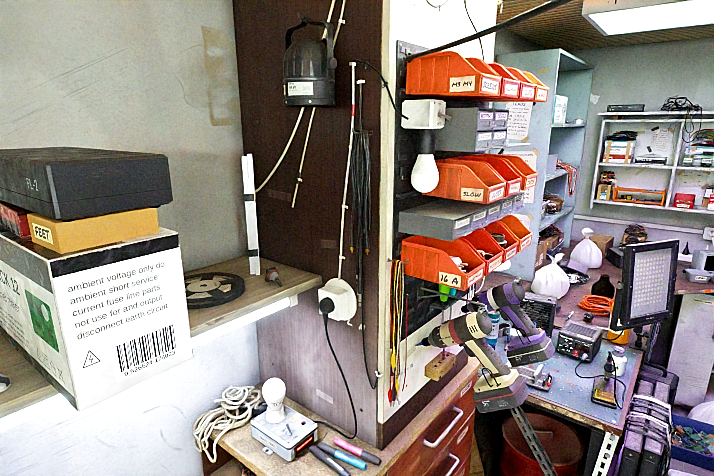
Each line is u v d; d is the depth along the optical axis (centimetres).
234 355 126.1
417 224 90.3
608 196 302.4
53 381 60.2
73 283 52.7
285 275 106.1
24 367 66.3
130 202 55.9
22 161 52.3
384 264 93.0
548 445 176.4
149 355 62.4
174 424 113.8
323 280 106.5
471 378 146.1
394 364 97.2
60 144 82.9
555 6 43.7
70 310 52.9
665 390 174.8
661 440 146.6
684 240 296.6
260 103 107.2
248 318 91.4
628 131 300.9
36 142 79.9
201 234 110.6
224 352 123.0
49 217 51.2
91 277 54.3
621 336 180.5
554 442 178.0
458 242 96.1
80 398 55.6
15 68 75.7
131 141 93.2
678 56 277.9
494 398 92.7
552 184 318.3
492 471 225.1
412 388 113.7
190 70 101.0
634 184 307.6
